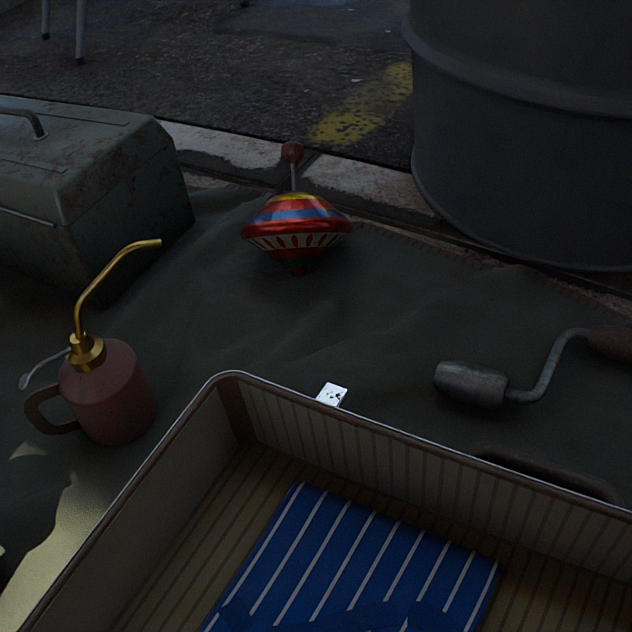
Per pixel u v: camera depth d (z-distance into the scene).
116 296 0.749
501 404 0.572
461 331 0.662
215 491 0.549
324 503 0.512
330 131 0.988
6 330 0.740
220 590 0.484
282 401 0.503
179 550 0.511
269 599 0.467
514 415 0.581
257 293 0.735
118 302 0.751
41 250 0.721
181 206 0.807
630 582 0.442
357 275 0.739
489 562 0.465
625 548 0.412
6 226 0.730
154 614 0.472
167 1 1.653
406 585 0.462
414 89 0.776
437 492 0.484
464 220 0.767
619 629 0.421
